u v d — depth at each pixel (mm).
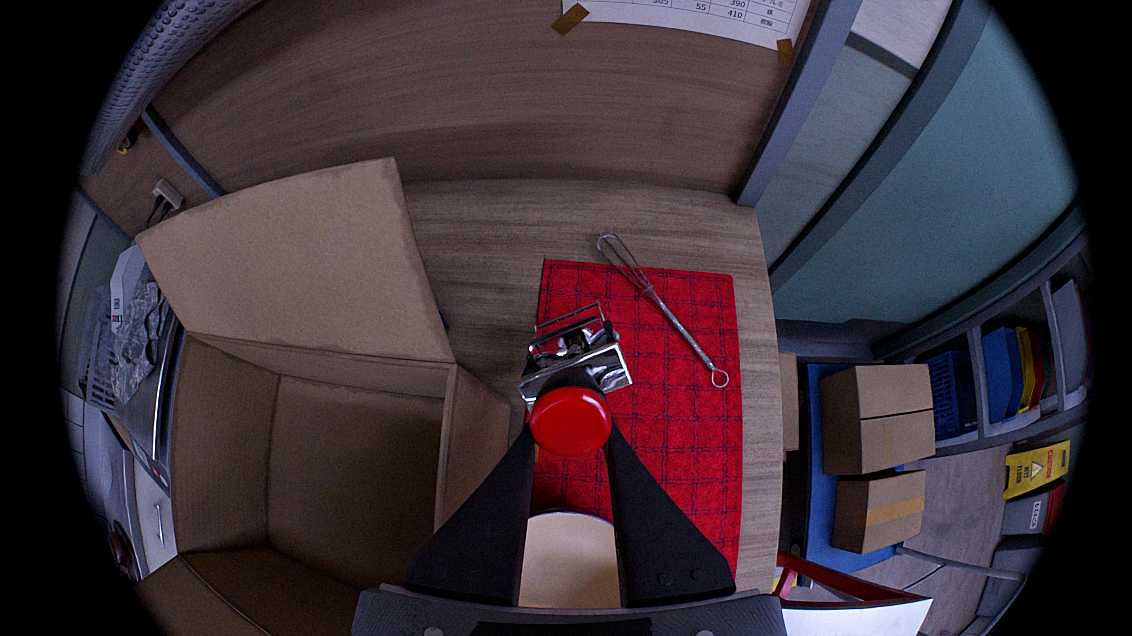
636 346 363
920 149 310
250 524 254
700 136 353
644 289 372
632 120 345
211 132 281
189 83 182
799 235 519
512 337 372
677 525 110
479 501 120
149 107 157
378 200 124
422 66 279
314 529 289
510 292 390
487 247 412
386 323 174
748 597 76
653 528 109
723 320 371
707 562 93
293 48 217
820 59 211
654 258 402
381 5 203
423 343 183
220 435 240
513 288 392
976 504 819
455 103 329
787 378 823
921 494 655
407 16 221
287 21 182
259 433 304
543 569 275
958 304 685
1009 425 526
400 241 138
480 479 238
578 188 441
